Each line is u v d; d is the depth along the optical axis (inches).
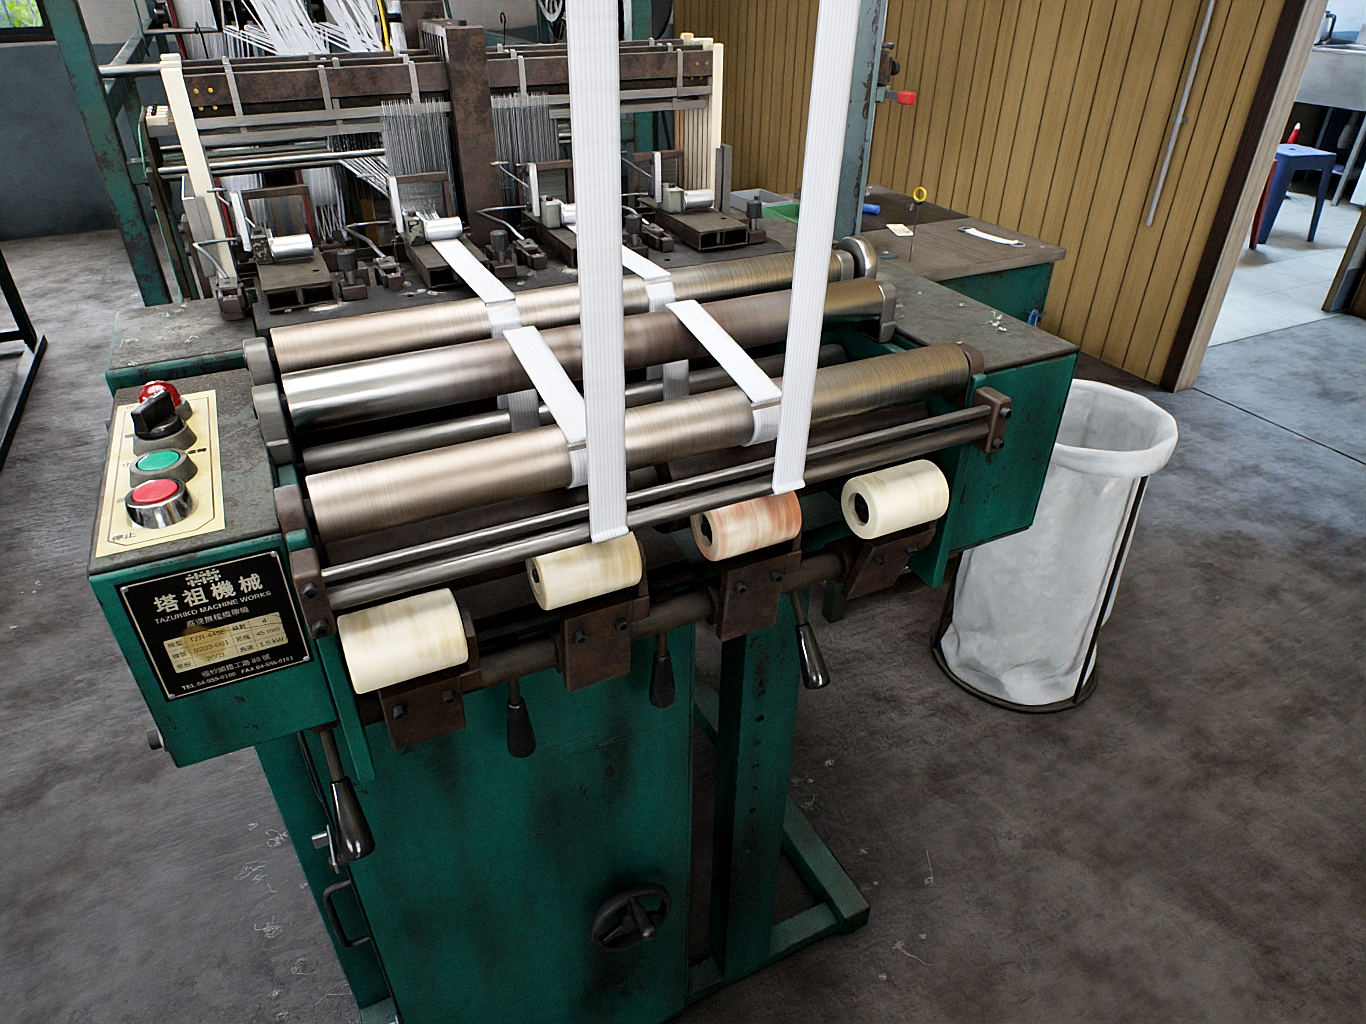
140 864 55.92
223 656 20.27
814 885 53.81
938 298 32.49
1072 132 121.97
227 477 21.24
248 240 29.73
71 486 95.89
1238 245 107.51
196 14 115.38
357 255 38.20
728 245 34.23
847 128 59.04
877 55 54.92
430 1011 36.79
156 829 58.20
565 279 31.14
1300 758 63.63
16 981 49.32
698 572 31.76
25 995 48.65
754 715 37.37
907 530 27.46
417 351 23.92
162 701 20.17
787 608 34.74
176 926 52.34
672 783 36.23
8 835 57.64
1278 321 141.07
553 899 36.63
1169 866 56.05
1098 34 114.67
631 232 32.67
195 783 61.50
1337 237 184.95
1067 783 61.78
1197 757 63.76
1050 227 129.36
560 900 36.89
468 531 22.74
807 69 173.31
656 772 35.36
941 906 53.74
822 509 34.58
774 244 34.99
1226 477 98.31
